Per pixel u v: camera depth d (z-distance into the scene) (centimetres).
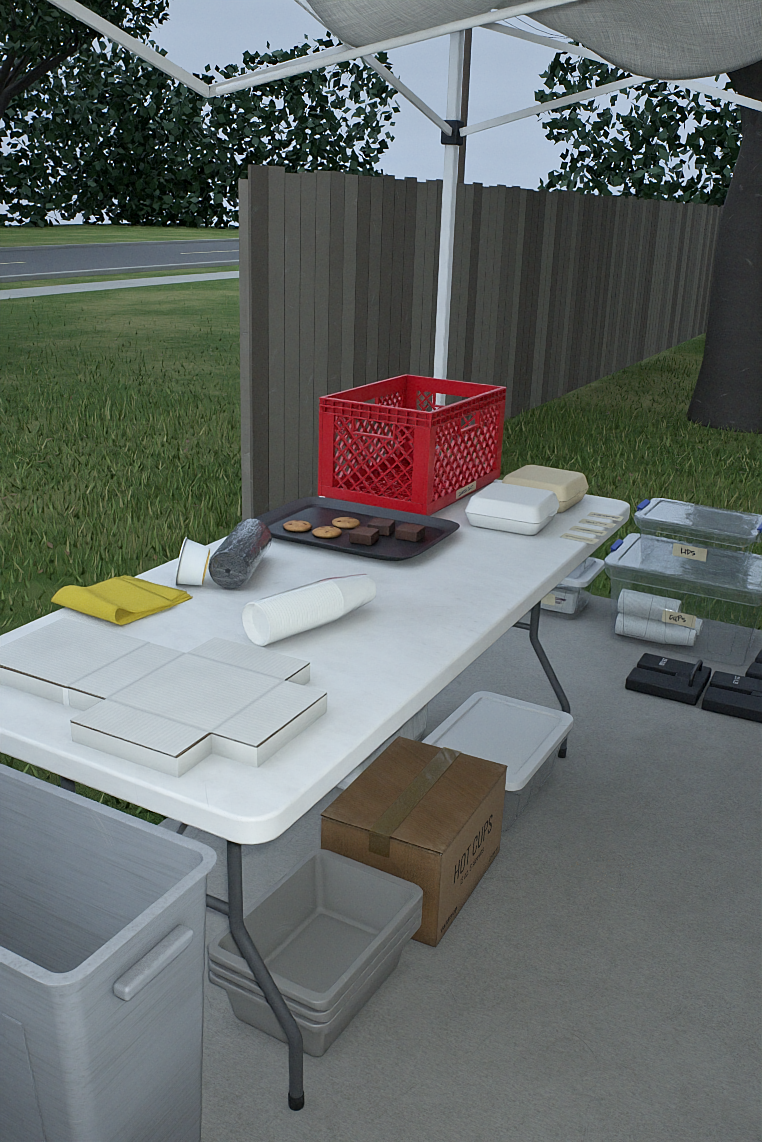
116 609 189.4
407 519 257.1
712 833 261.8
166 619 195.2
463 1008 201.7
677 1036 195.9
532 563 232.8
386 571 224.5
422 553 236.7
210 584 213.4
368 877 212.6
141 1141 122.9
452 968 212.4
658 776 287.7
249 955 170.2
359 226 553.9
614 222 966.4
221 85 205.6
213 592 209.2
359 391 280.6
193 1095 132.3
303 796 141.3
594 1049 192.4
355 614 200.9
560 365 904.0
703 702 325.9
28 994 106.1
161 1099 125.0
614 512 273.9
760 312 800.1
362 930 214.0
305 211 505.2
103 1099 113.1
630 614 377.2
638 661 350.2
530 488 264.6
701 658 364.6
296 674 168.0
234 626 193.3
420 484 258.1
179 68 193.7
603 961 215.7
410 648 186.6
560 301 871.4
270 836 136.2
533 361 840.0
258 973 170.4
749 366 810.7
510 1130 174.4
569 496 270.1
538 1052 191.4
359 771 271.3
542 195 786.4
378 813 222.2
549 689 337.4
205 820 137.1
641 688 336.3
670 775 288.4
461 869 224.5
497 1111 178.2
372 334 590.6
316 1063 187.2
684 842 257.7
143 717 151.3
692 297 1336.9
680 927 226.7
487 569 228.0
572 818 266.6
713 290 825.0
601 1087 183.8
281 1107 177.4
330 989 180.3
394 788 231.8
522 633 380.5
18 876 142.8
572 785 281.9
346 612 196.6
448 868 215.4
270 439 518.2
